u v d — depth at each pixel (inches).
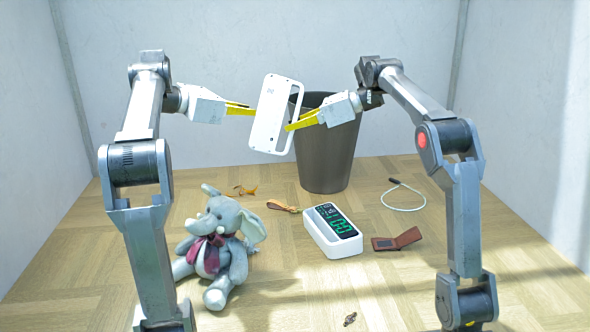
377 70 34.15
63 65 51.91
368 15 54.58
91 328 33.17
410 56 57.57
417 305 34.68
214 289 34.13
